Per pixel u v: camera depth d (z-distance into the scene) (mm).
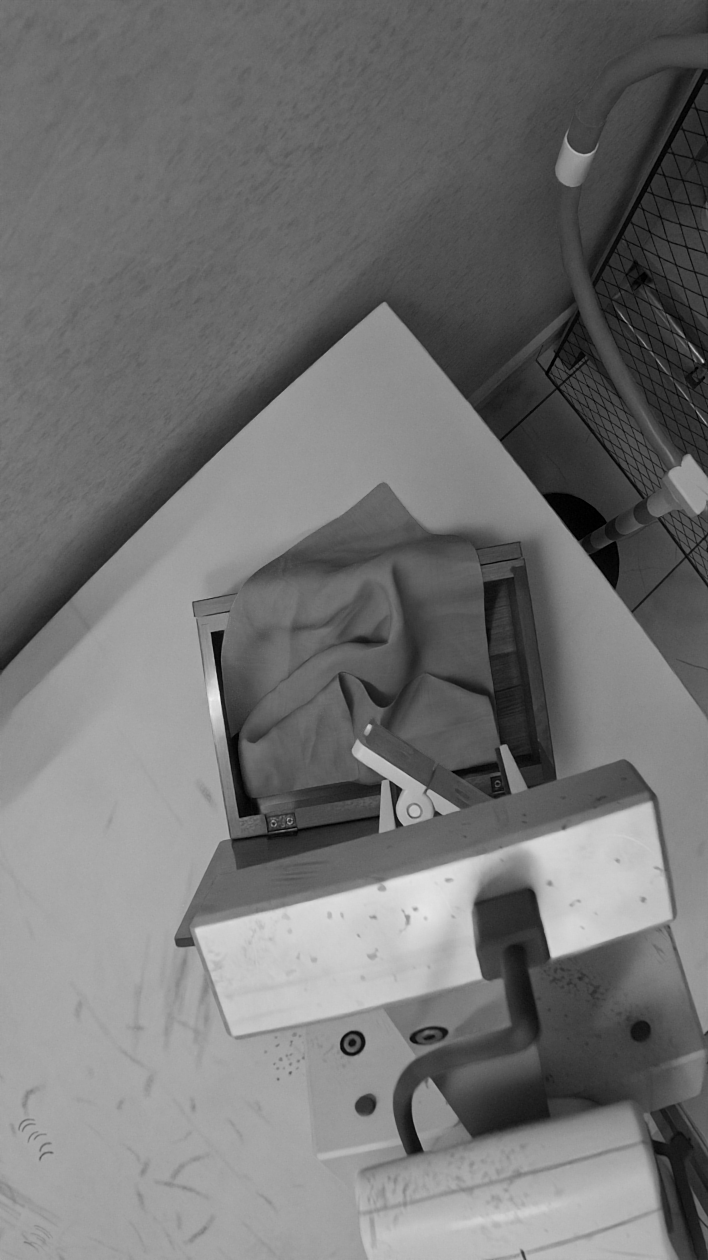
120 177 301
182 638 575
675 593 1378
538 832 162
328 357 581
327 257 512
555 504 1372
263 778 547
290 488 578
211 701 529
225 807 526
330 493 578
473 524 577
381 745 344
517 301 1003
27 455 421
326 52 328
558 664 574
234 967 166
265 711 555
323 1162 244
